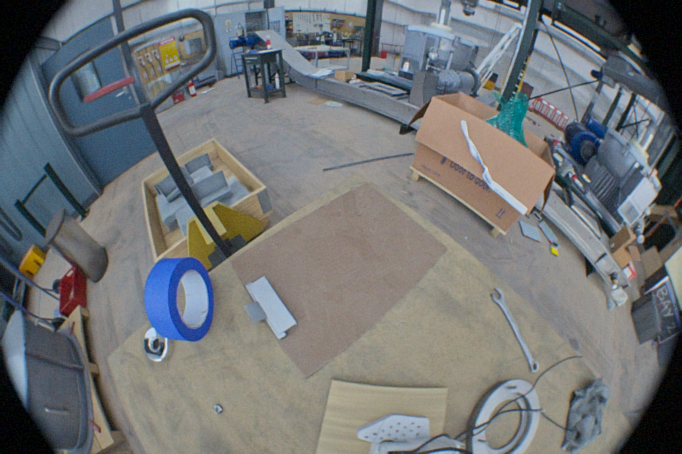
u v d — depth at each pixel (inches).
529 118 177.60
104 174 62.83
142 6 58.26
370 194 17.19
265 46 111.43
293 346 10.11
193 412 7.05
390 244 14.29
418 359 9.86
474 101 54.56
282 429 7.37
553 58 151.42
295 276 12.63
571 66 131.68
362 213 15.89
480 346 9.99
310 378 9.24
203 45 142.39
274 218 55.07
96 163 55.85
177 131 95.07
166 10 82.45
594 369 22.22
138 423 5.33
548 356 8.59
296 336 10.46
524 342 9.47
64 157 35.11
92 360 23.29
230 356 9.52
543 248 52.01
